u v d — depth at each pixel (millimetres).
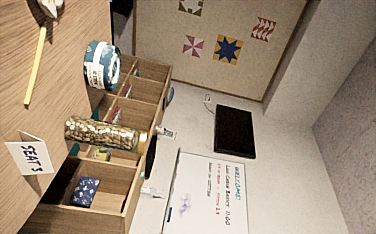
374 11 2432
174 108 2957
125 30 2805
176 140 2615
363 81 2644
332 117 3062
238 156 2715
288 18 2677
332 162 2887
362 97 2613
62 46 545
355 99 2713
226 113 3040
